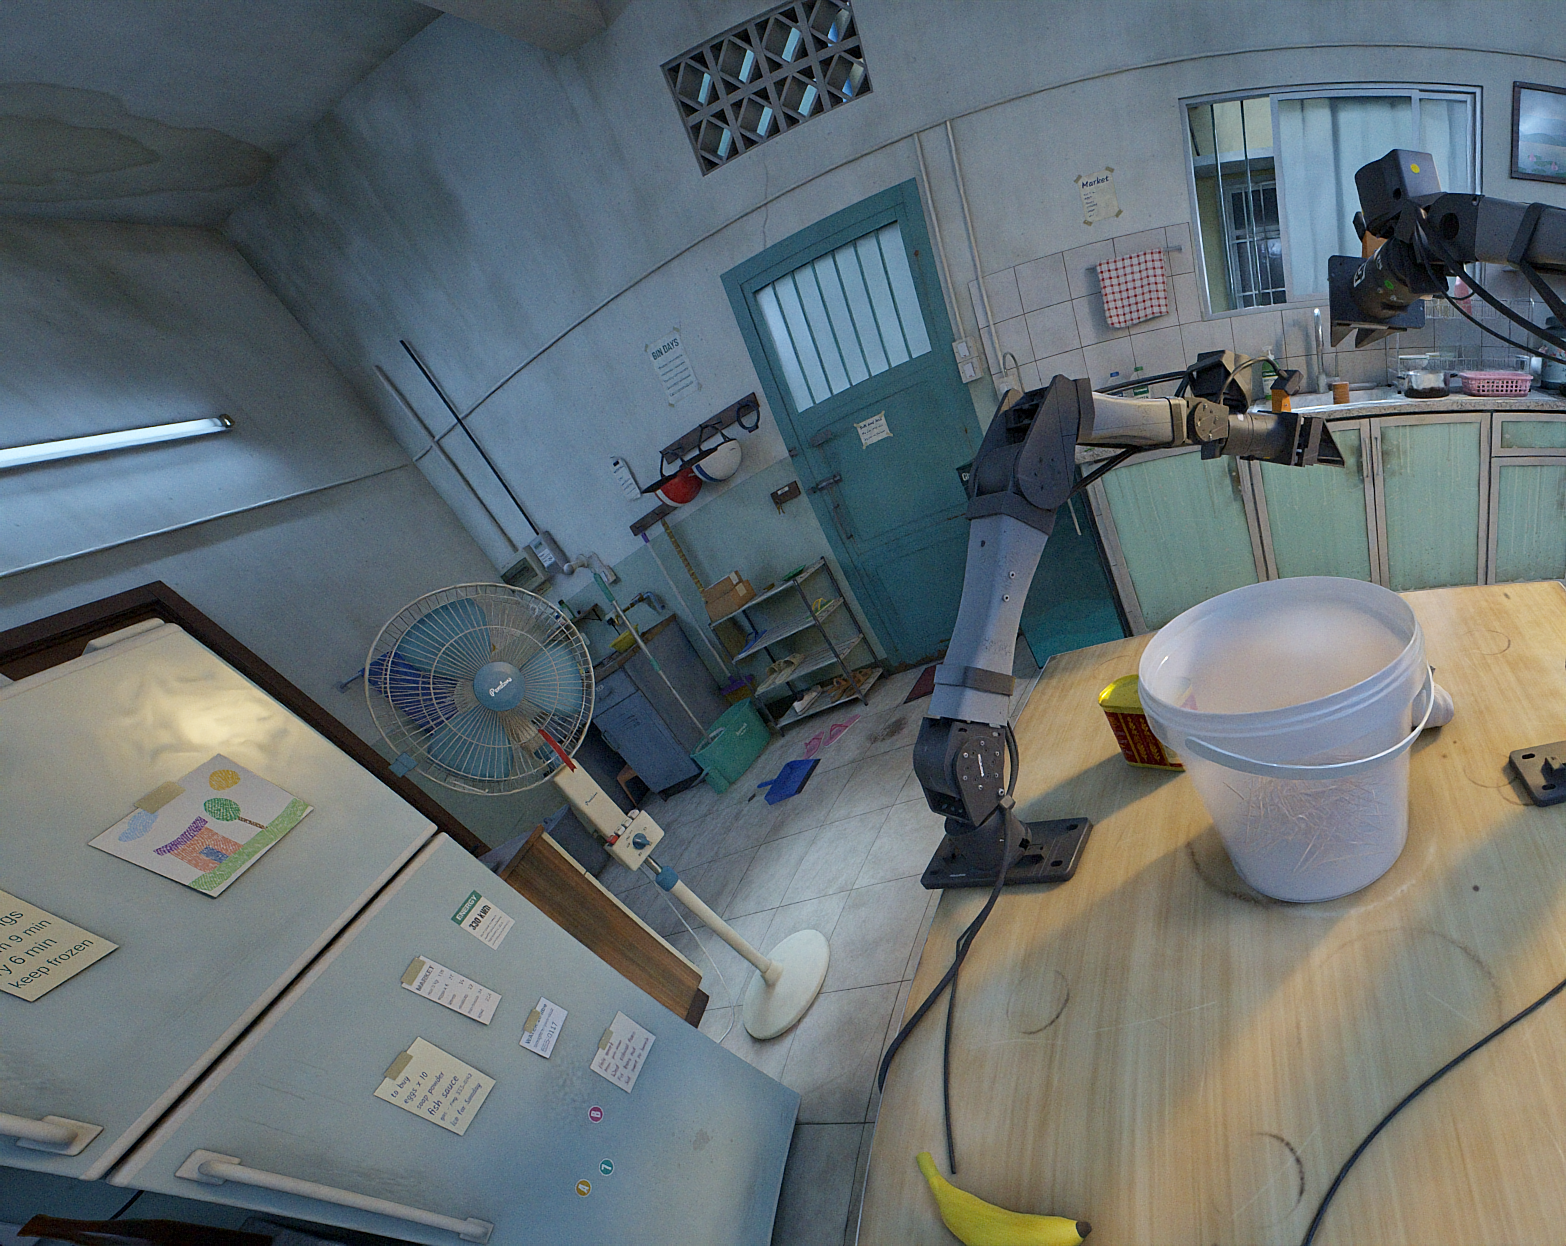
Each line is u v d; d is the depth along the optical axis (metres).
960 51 0.637
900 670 2.380
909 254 1.113
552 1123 0.349
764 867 1.530
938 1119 0.354
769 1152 0.816
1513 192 1.510
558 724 1.262
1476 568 2.243
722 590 1.524
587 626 1.332
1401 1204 0.338
